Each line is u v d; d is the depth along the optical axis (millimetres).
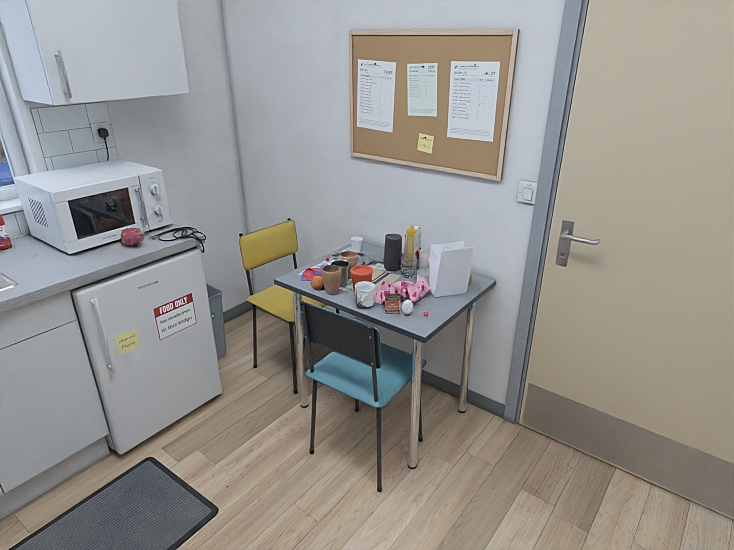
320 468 2233
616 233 1900
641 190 1800
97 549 1885
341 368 2109
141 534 1939
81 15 1973
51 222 2045
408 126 2277
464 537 1931
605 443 2227
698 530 1967
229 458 2287
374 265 2419
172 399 2392
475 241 2281
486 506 2057
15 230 2248
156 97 2596
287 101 2693
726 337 1796
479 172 2141
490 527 1970
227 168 3054
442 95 2126
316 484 2155
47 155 2270
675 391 1968
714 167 1649
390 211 2520
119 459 2285
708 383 1885
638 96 1709
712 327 1812
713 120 1609
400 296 2079
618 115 1764
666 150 1713
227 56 2857
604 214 1903
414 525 1977
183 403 2451
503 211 2148
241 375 2842
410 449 2185
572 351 2174
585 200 1928
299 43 2512
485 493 2114
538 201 2028
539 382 2328
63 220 1995
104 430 2196
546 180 1980
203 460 2277
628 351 2026
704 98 1604
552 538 1930
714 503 2025
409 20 2116
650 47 1644
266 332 3249
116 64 2118
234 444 2365
